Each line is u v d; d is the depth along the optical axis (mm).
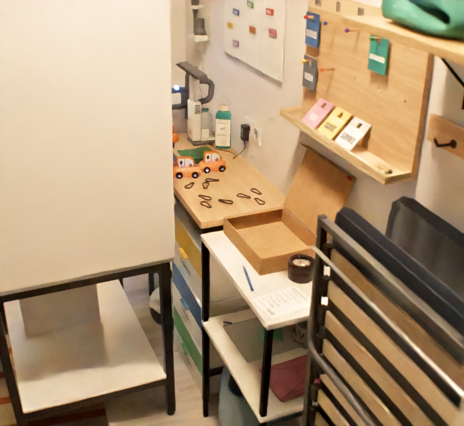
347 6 1630
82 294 2506
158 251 2013
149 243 1985
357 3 1583
